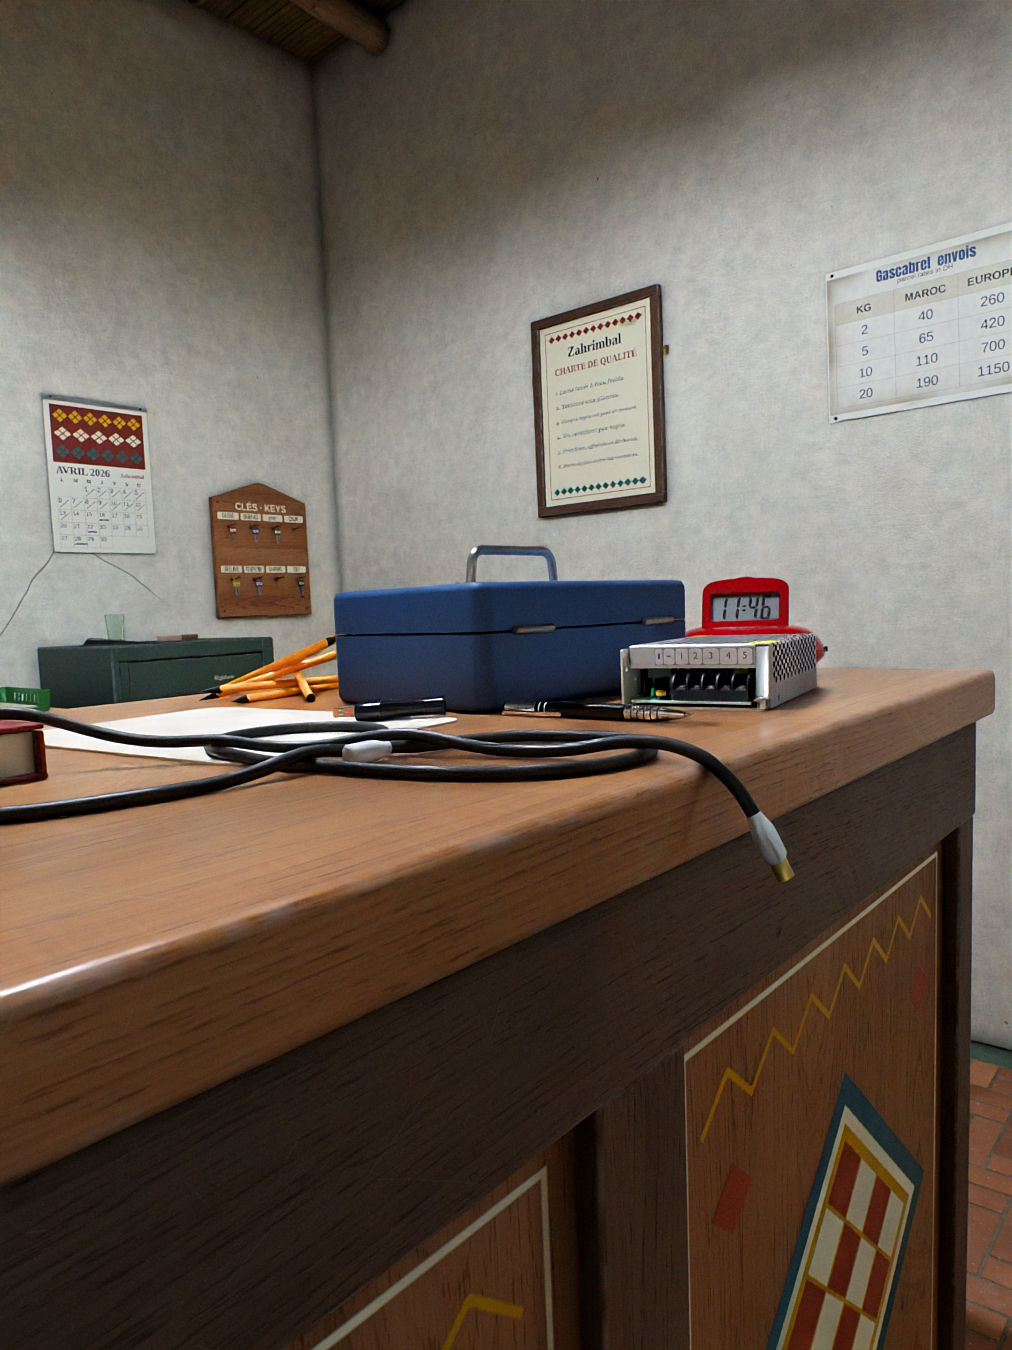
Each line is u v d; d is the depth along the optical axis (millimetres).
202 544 2809
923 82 1835
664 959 389
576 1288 373
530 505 2623
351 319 3059
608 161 2344
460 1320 319
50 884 248
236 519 2872
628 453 2374
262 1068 235
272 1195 238
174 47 2687
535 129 2486
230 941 211
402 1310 297
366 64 2899
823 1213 585
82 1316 199
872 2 1883
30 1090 177
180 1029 201
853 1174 626
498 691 610
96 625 2563
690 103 2177
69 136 2462
